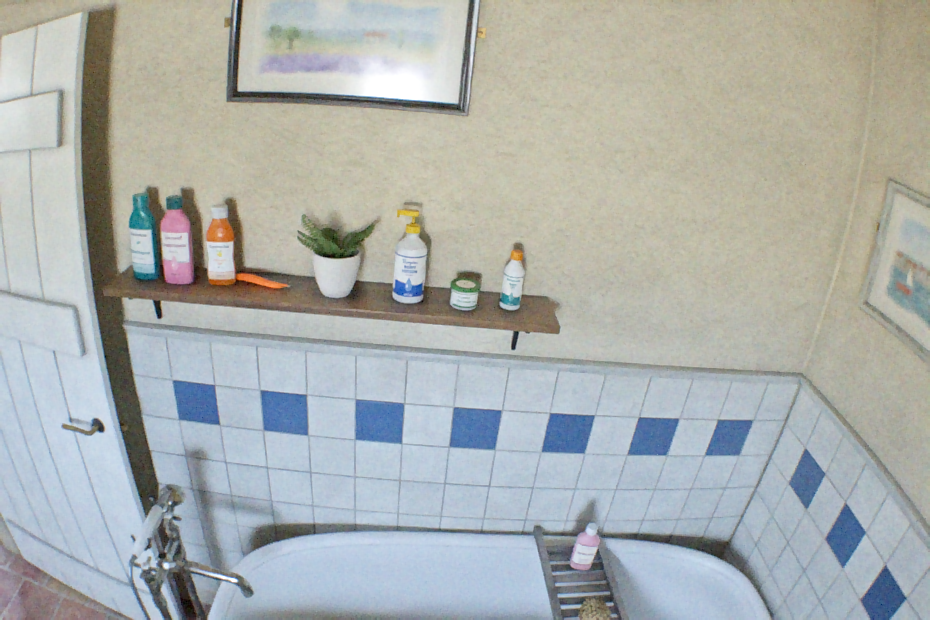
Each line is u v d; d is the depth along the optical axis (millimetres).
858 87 1160
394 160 1235
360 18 1098
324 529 1674
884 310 1155
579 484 1627
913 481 957
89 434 1218
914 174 1020
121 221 1257
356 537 1587
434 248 1324
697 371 1465
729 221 1317
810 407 1440
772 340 1465
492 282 1365
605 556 1571
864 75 1144
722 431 1573
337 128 1199
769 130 1220
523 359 1431
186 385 1443
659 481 1642
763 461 1638
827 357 1400
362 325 1400
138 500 1380
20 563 1684
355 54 1130
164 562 1178
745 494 1695
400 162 1237
